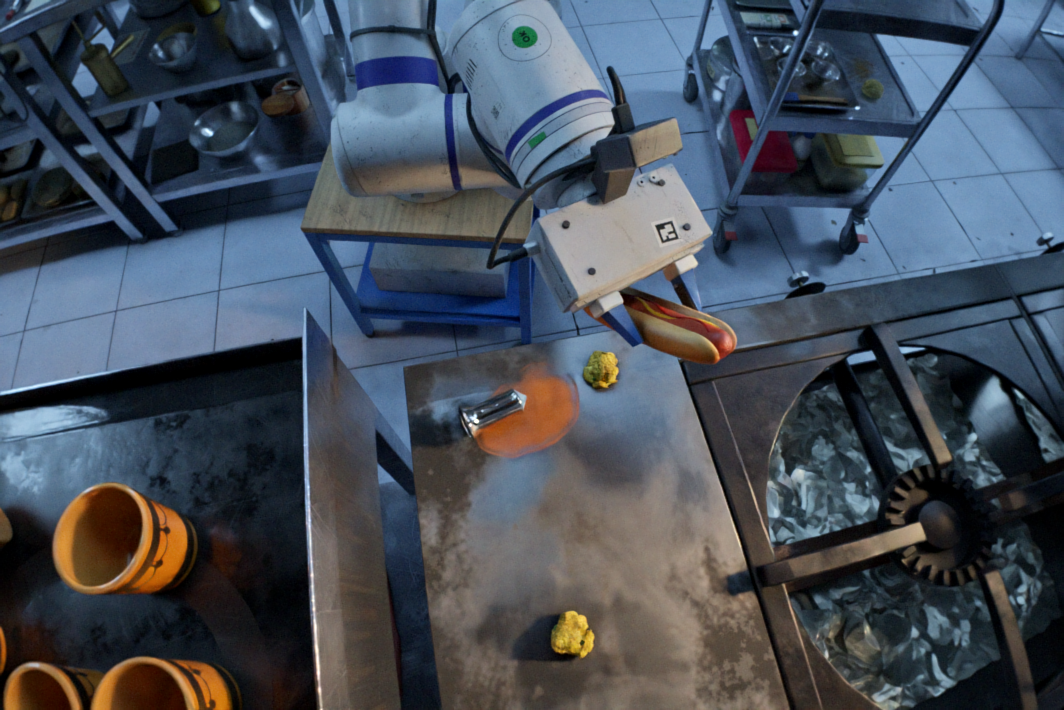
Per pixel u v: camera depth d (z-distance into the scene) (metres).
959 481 0.724
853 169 1.423
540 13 0.428
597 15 2.126
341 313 1.516
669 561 0.661
